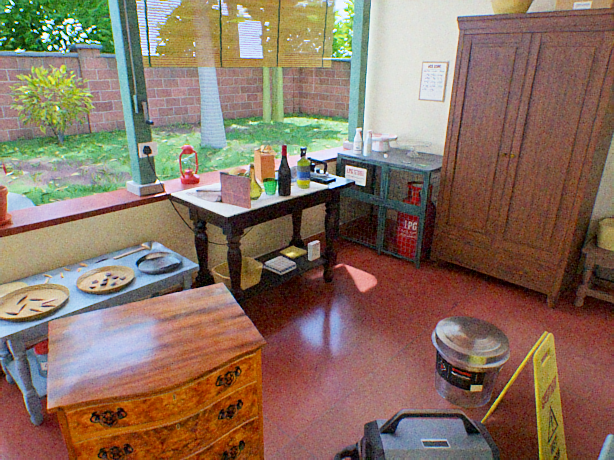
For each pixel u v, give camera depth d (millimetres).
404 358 2459
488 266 3209
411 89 3812
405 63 3788
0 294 2029
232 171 2769
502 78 2817
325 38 3831
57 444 1875
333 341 2597
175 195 2610
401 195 4162
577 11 2439
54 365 1207
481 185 3093
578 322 2834
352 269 3498
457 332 2113
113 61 9415
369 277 3373
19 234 2169
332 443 1905
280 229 3557
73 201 2520
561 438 1746
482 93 2927
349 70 12084
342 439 1926
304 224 3763
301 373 2327
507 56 2764
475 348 2014
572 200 2716
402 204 3471
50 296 2014
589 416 2077
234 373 1296
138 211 2603
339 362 2417
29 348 2335
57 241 2310
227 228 2440
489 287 3256
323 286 3226
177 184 2896
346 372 2340
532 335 2689
